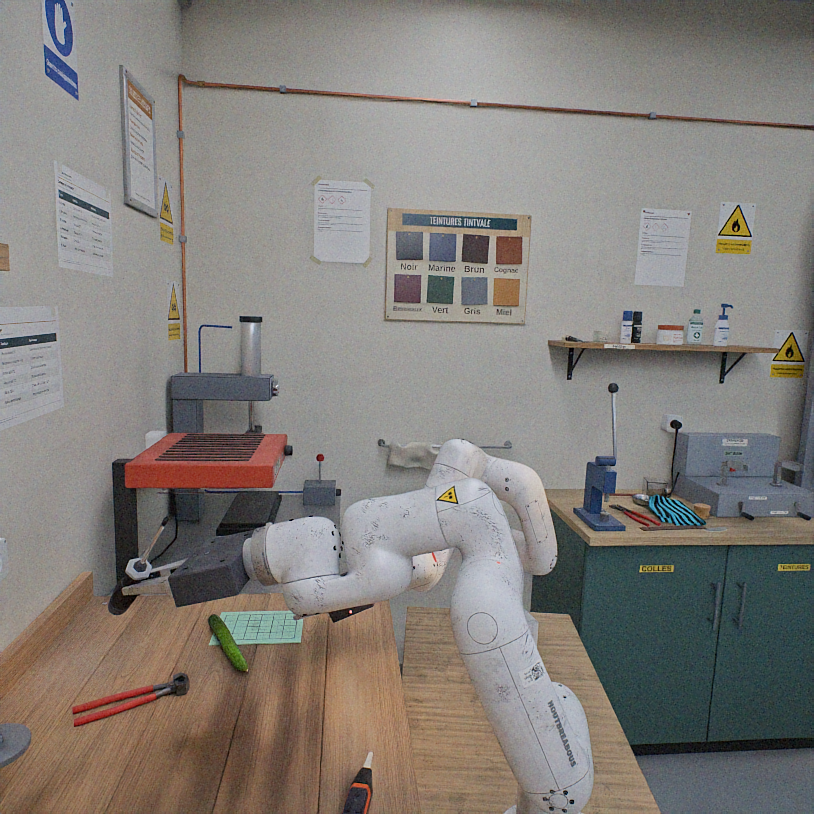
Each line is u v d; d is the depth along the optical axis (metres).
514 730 0.631
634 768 1.020
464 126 2.286
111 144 1.516
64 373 1.281
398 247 2.309
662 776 2.118
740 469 2.218
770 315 2.524
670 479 2.588
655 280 2.450
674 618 2.089
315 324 2.338
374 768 0.897
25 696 1.035
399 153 2.276
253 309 2.306
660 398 2.529
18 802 0.817
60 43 1.238
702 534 2.052
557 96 2.304
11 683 1.052
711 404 2.556
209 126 2.194
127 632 1.245
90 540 1.429
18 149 1.089
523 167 2.331
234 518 1.996
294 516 2.153
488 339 2.416
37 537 1.180
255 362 2.034
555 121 2.317
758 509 2.249
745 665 2.146
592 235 2.397
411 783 0.871
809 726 2.211
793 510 2.265
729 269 2.476
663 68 2.329
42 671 1.106
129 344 1.664
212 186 2.226
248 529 1.953
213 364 2.321
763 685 2.166
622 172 2.372
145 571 0.811
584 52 2.291
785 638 2.146
